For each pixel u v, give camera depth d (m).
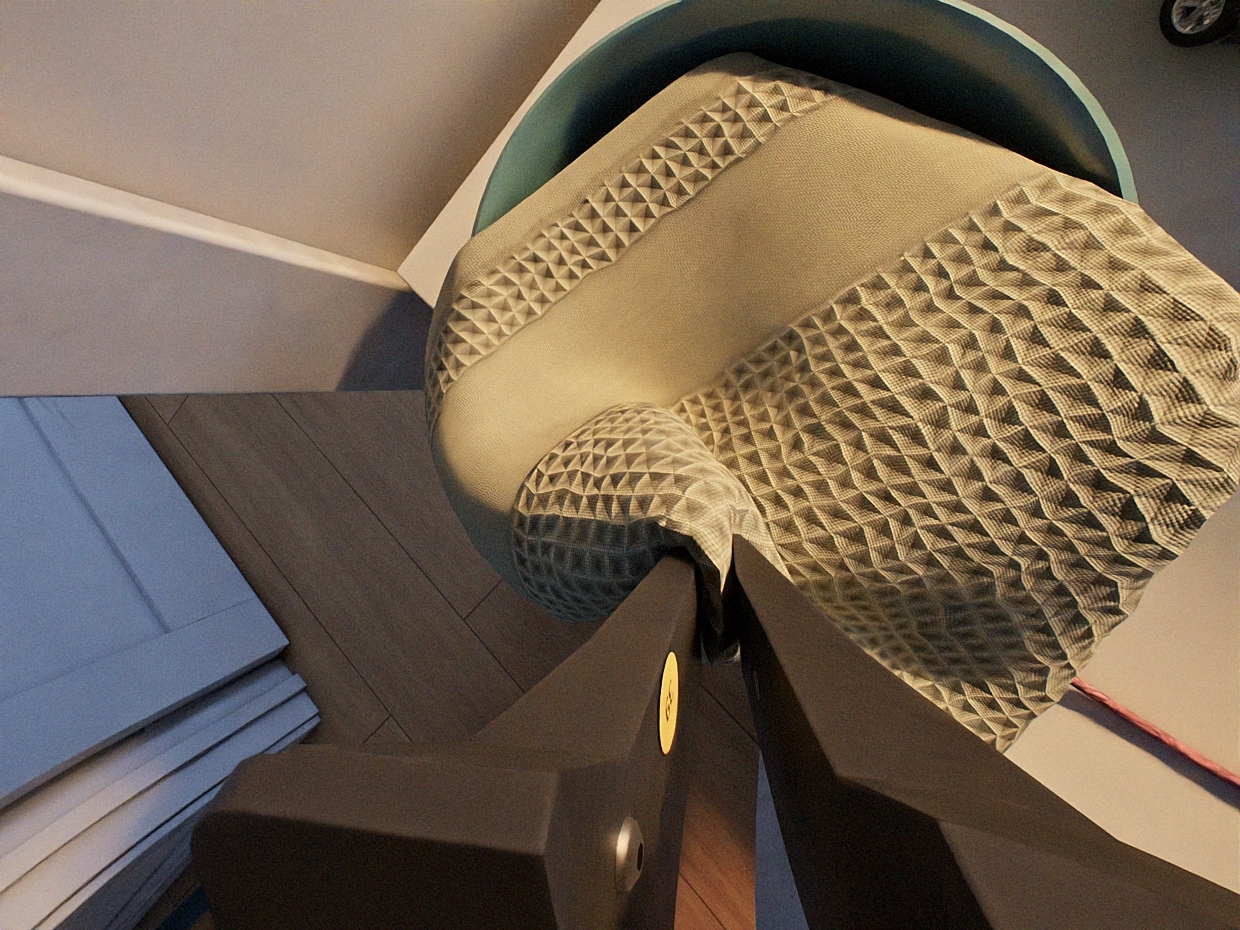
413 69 0.227
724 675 0.948
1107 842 0.052
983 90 0.148
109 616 1.039
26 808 0.826
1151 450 0.118
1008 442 0.124
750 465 0.150
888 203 0.146
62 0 0.140
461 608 1.105
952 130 0.148
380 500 1.167
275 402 1.256
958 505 0.128
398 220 0.284
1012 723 0.154
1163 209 0.181
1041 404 0.122
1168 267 0.119
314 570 1.219
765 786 0.591
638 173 0.177
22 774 0.805
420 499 1.137
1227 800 0.181
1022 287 0.126
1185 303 0.117
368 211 0.265
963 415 0.126
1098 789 0.186
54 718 0.866
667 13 0.165
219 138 0.192
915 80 0.161
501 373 0.180
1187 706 0.181
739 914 0.938
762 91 0.165
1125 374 0.117
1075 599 0.132
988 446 0.125
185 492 1.340
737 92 0.167
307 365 0.287
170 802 0.925
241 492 1.285
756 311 0.163
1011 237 0.129
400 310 0.310
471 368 0.179
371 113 0.228
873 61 0.164
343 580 1.195
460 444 0.173
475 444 0.170
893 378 0.133
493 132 0.288
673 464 0.120
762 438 0.151
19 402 1.232
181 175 0.192
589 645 0.085
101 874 0.831
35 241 0.158
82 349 0.192
